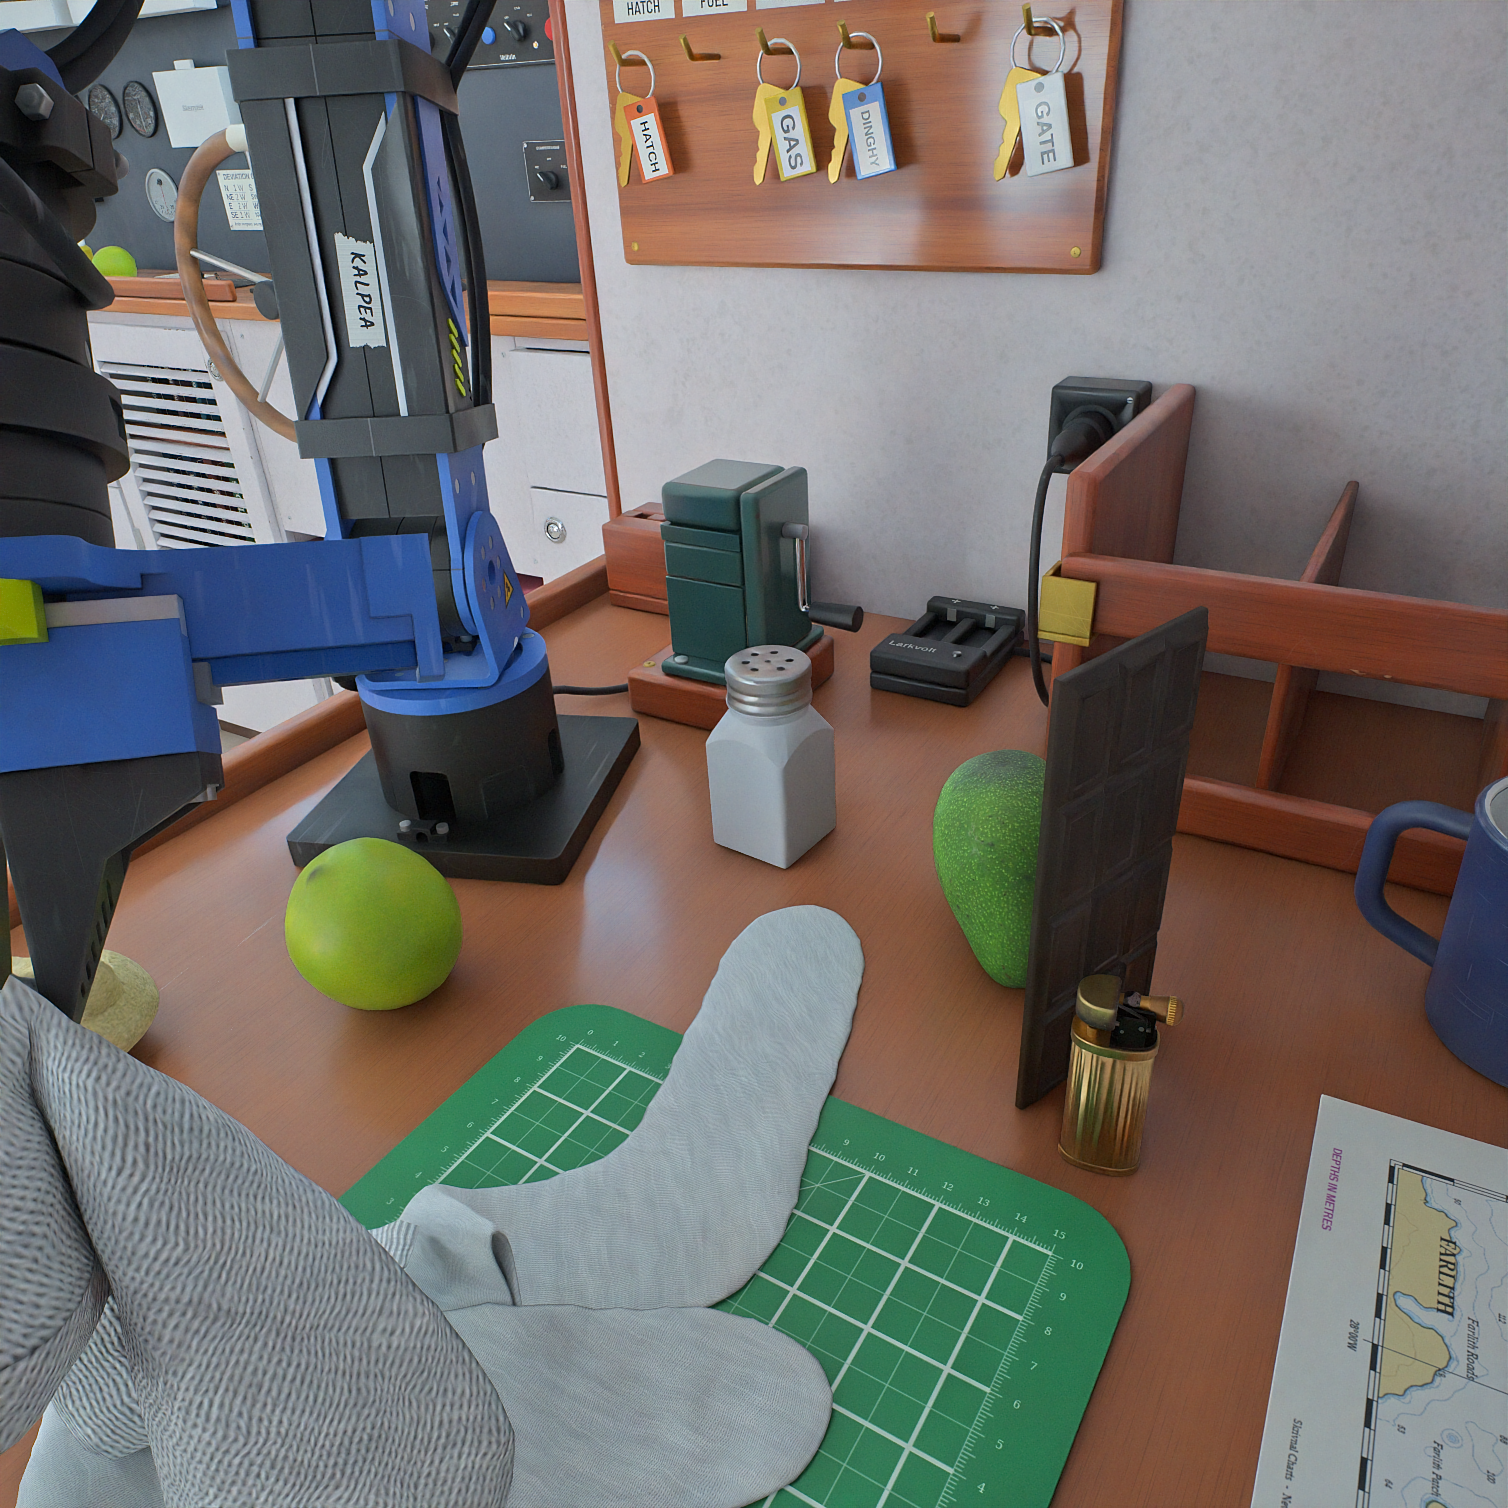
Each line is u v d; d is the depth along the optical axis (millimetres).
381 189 451
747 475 639
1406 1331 333
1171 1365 330
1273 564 662
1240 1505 297
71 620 231
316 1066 451
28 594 220
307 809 620
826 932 504
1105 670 335
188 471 2272
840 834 574
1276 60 555
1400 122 542
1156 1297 348
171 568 246
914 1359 333
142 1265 236
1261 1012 451
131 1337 246
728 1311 349
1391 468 609
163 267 2336
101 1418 303
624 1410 321
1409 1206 369
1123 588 498
